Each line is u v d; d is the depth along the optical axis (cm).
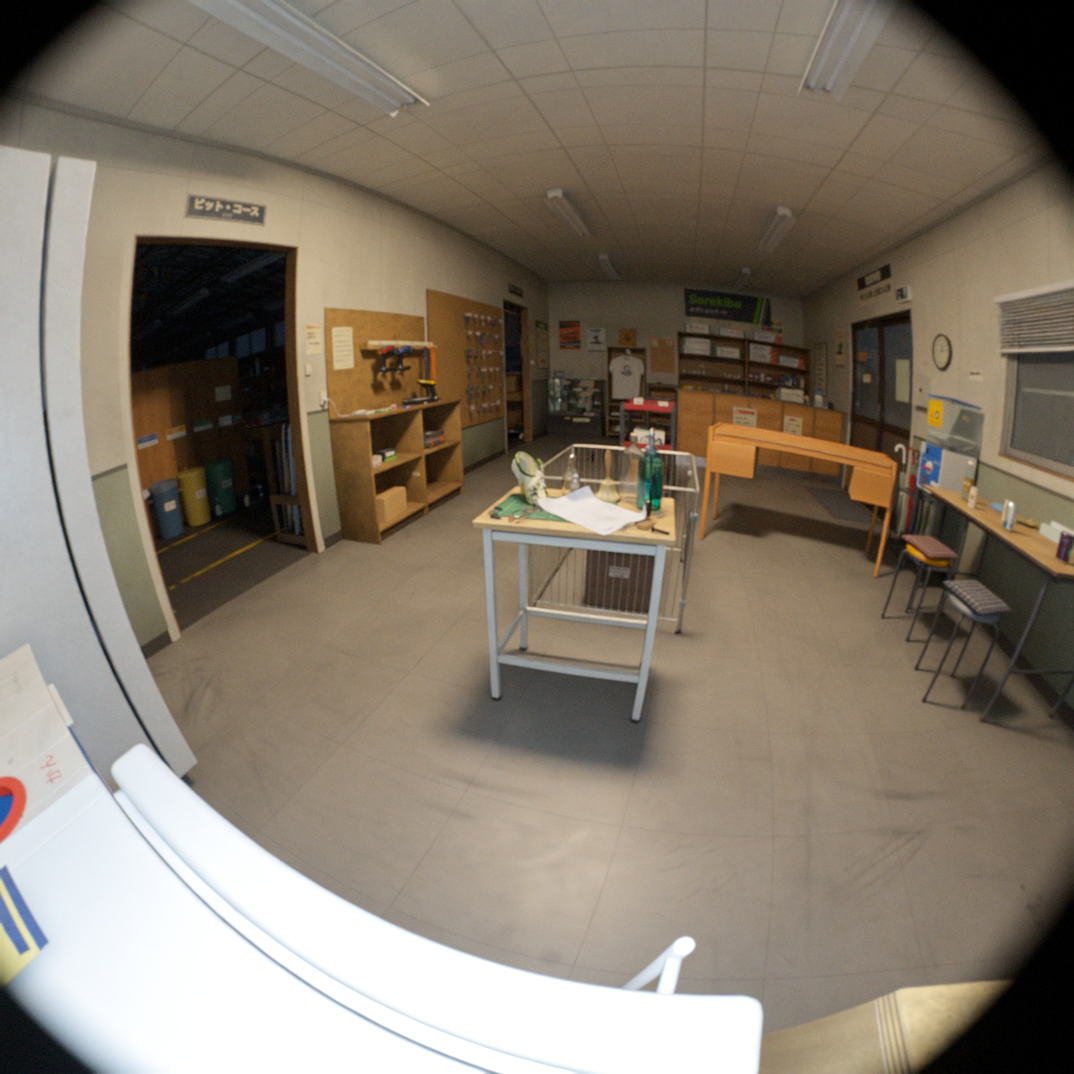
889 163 105.6
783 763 108.1
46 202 37.0
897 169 106.7
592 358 705.3
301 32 63.9
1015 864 34.9
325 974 12.3
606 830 98.3
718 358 626.6
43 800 22.2
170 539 322.1
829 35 45.9
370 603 221.6
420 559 272.7
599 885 81.5
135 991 6.8
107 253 100.1
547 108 152.0
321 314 250.5
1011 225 72.6
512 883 84.1
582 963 60.2
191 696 141.7
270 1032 7.6
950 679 114.3
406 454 333.5
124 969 7.5
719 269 477.9
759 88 94.3
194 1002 7.7
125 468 144.1
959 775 70.9
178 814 19.3
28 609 52.7
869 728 109.2
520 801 110.5
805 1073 6.5
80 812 15.3
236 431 418.2
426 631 197.3
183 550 295.9
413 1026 10.2
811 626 178.4
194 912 12.6
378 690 158.0
